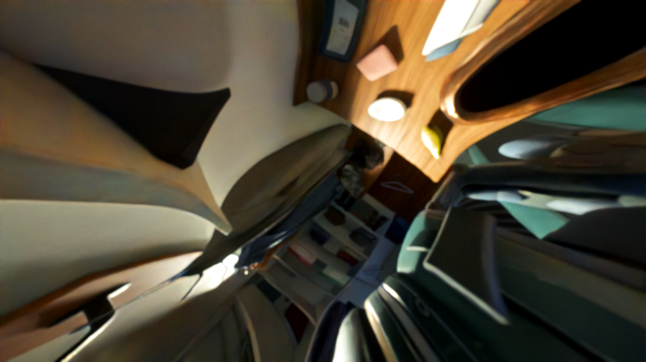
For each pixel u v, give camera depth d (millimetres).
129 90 141
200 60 167
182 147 102
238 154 363
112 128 98
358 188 1149
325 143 524
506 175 64
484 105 174
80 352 337
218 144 277
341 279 1204
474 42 164
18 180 58
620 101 384
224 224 156
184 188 85
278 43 227
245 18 179
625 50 140
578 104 425
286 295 974
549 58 153
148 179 70
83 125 84
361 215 2070
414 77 219
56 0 131
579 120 390
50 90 106
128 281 270
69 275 229
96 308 255
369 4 195
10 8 128
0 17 128
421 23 176
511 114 132
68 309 246
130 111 119
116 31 141
